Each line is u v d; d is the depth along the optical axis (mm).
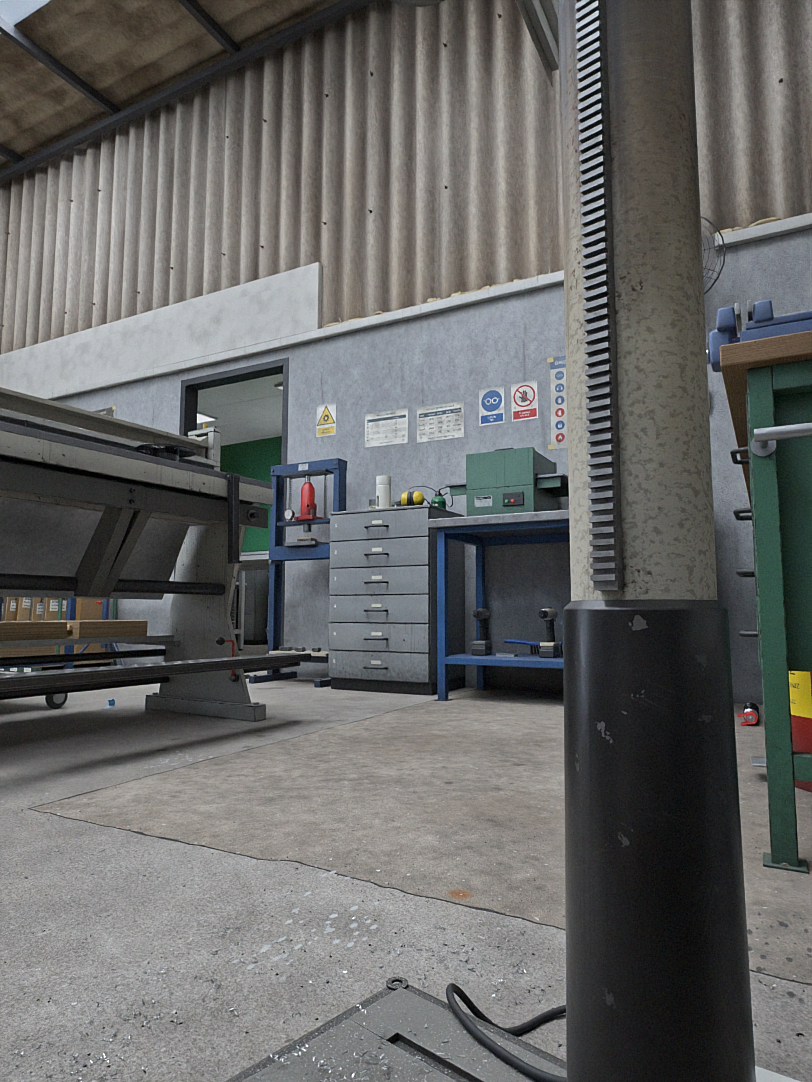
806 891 1014
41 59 4981
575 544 393
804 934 879
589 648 369
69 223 5946
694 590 360
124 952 830
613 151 387
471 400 3871
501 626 3667
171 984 759
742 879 355
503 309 3828
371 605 3534
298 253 4684
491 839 1243
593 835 358
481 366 3861
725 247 3100
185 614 2834
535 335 3724
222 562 2744
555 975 779
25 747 2074
